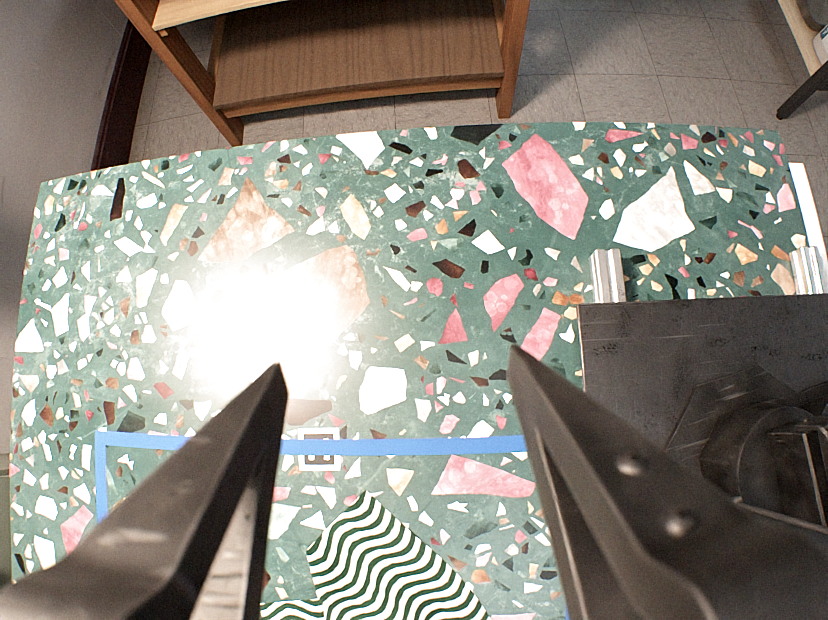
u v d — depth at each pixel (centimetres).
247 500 9.0
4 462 80.3
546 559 50.2
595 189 58.2
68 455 57.8
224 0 96.0
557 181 58.9
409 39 130.3
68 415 58.9
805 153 136.9
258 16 138.1
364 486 53.8
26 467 58.0
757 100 142.4
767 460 39.0
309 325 58.1
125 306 61.1
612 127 59.7
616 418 8.1
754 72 144.8
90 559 5.8
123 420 58.0
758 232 55.1
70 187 66.4
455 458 53.5
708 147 58.0
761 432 39.6
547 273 56.7
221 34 138.1
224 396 57.4
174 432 57.0
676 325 50.4
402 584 50.6
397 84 133.5
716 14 151.1
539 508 51.5
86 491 56.5
